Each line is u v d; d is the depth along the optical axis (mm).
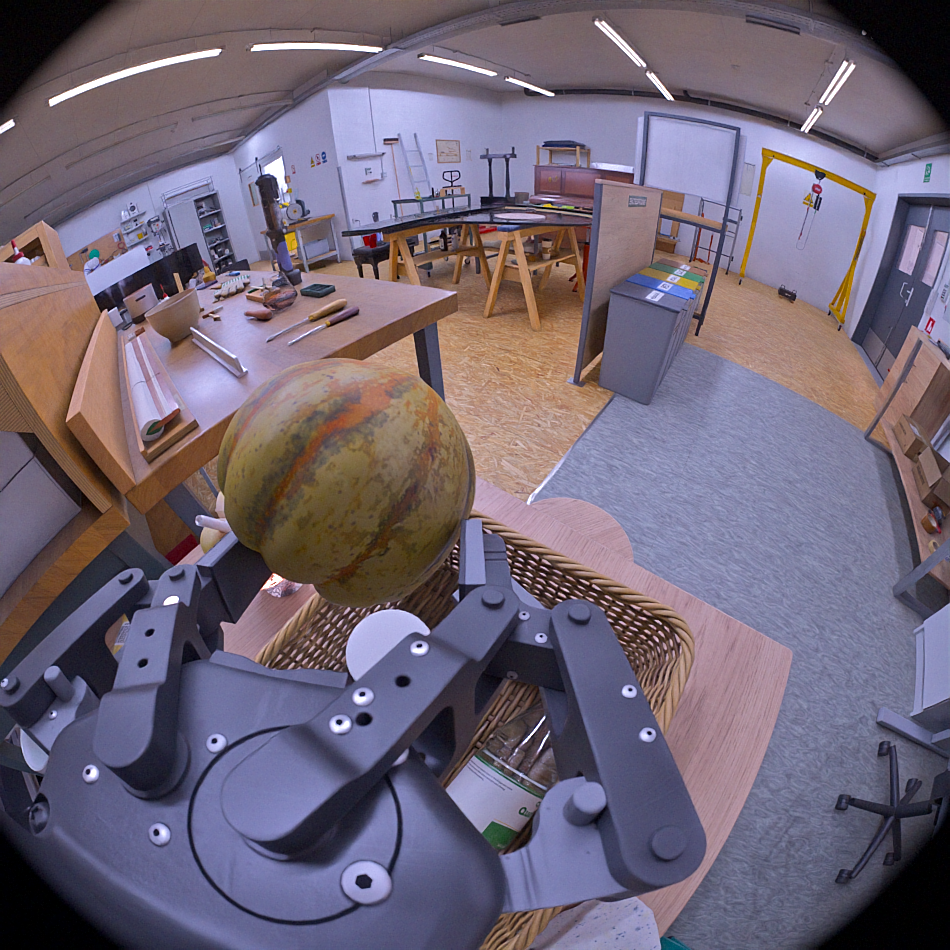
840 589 913
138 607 67
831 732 568
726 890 338
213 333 687
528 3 1123
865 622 782
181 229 4490
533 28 1797
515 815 165
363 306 660
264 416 87
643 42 1671
